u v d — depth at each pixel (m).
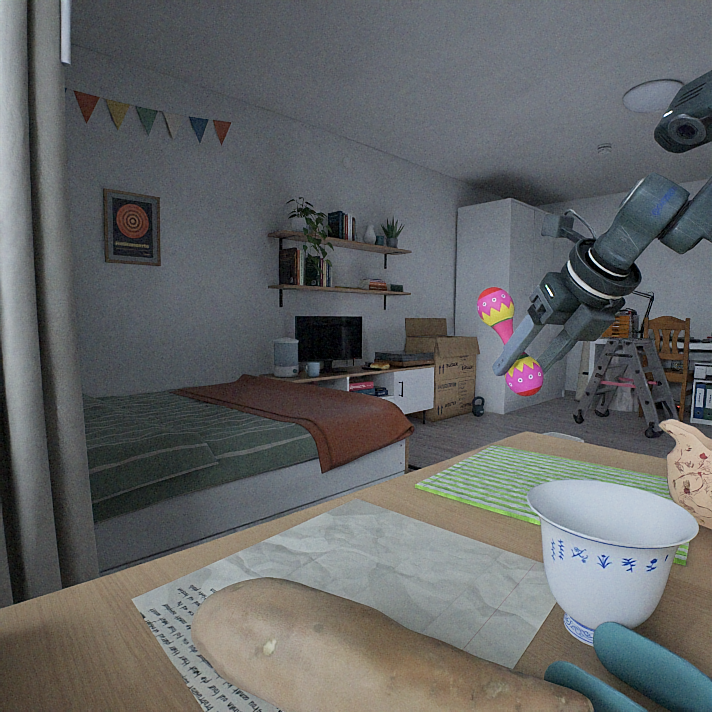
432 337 4.387
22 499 0.602
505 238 4.156
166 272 2.635
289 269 3.046
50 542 0.630
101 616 0.261
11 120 0.555
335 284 3.539
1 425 0.629
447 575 0.313
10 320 0.575
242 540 0.360
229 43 2.232
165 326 2.656
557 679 0.195
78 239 2.303
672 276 4.513
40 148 0.602
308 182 3.287
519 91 2.697
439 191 4.355
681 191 0.347
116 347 2.475
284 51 2.310
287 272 3.066
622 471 0.522
